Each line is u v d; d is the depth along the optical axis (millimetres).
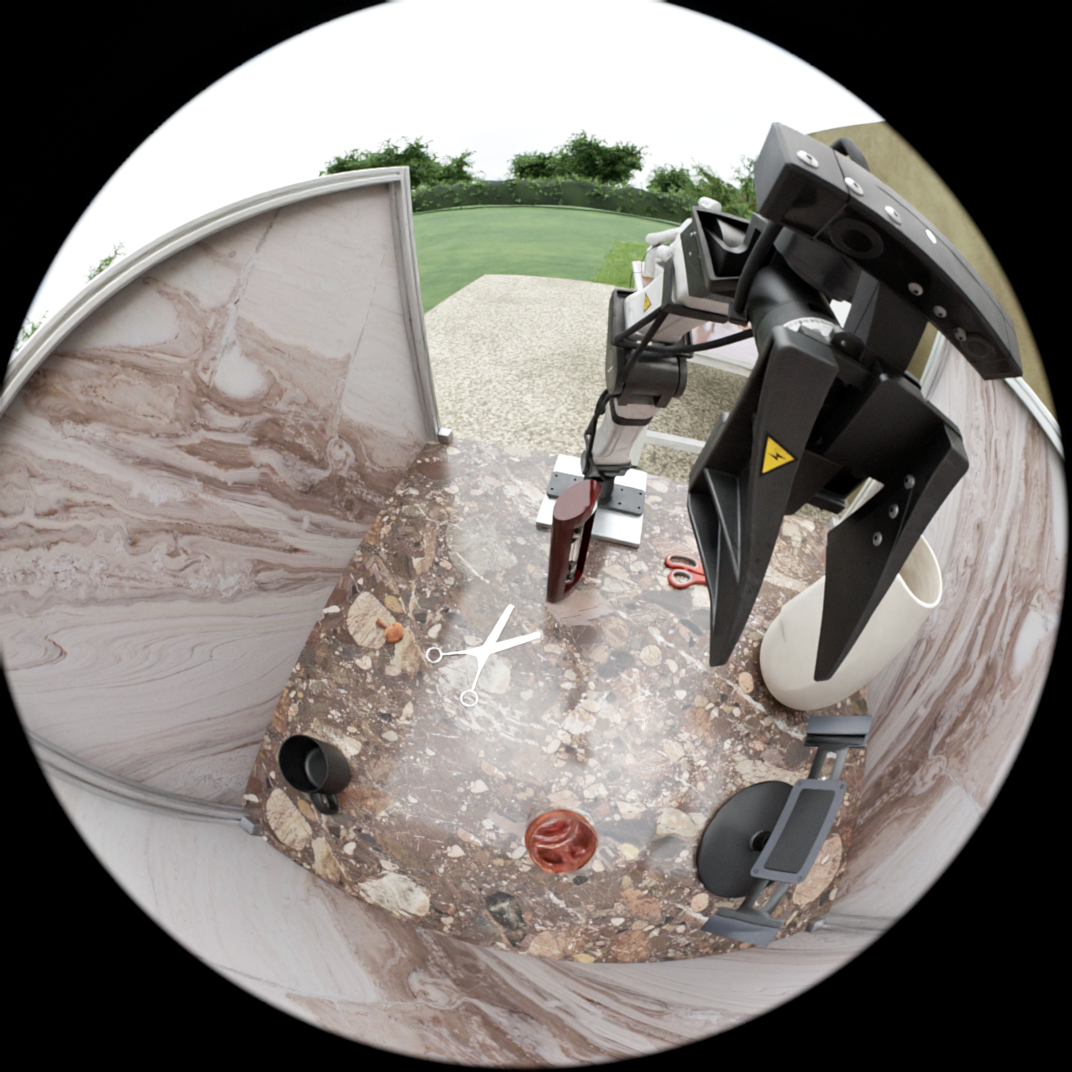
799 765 424
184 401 271
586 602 651
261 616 471
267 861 271
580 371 2566
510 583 676
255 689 455
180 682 299
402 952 193
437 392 2410
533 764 480
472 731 512
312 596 598
